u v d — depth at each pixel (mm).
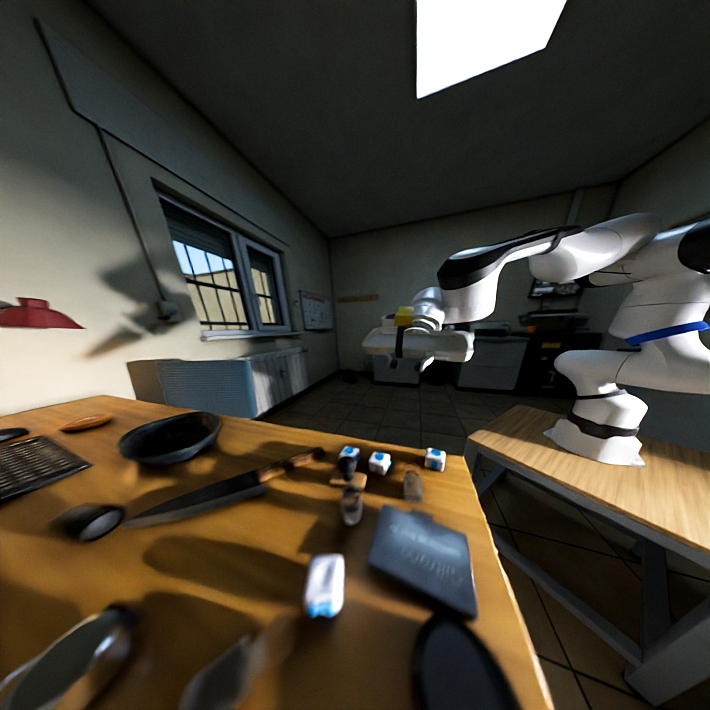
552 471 455
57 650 132
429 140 1279
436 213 2109
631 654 396
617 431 456
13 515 270
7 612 175
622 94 1048
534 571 532
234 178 1292
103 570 204
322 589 164
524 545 682
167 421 485
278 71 919
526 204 1925
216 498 280
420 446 1260
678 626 350
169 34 797
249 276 1533
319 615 168
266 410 1594
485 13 750
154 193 929
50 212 674
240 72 919
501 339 1935
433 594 171
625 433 452
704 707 389
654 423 1005
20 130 616
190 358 1126
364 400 2086
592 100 1073
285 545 224
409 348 327
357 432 1449
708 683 414
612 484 415
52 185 675
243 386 767
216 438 444
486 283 315
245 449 407
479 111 1113
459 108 1095
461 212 2102
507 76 959
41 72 642
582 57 898
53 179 676
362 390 2423
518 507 824
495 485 939
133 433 419
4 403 621
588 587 569
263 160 1398
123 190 823
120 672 142
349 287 2780
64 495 301
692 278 351
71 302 727
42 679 121
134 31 787
